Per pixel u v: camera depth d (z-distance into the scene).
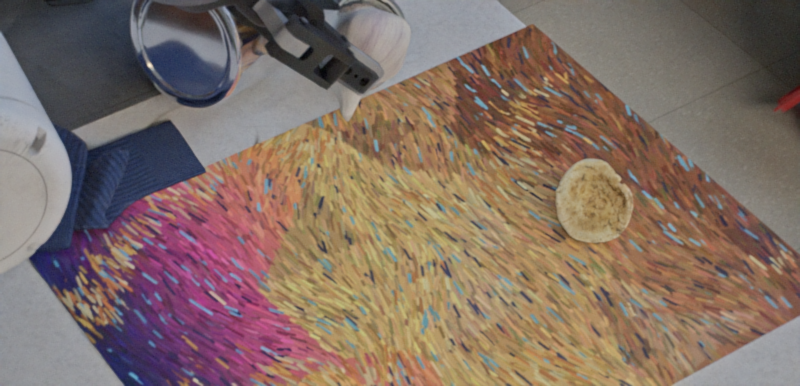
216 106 1.700
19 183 0.923
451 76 1.721
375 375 1.474
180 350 1.495
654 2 3.005
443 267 1.554
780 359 1.480
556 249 1.566
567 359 1.482
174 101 1.668
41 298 1.539
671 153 1.645
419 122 1.679
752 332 1.498
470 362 1.481
